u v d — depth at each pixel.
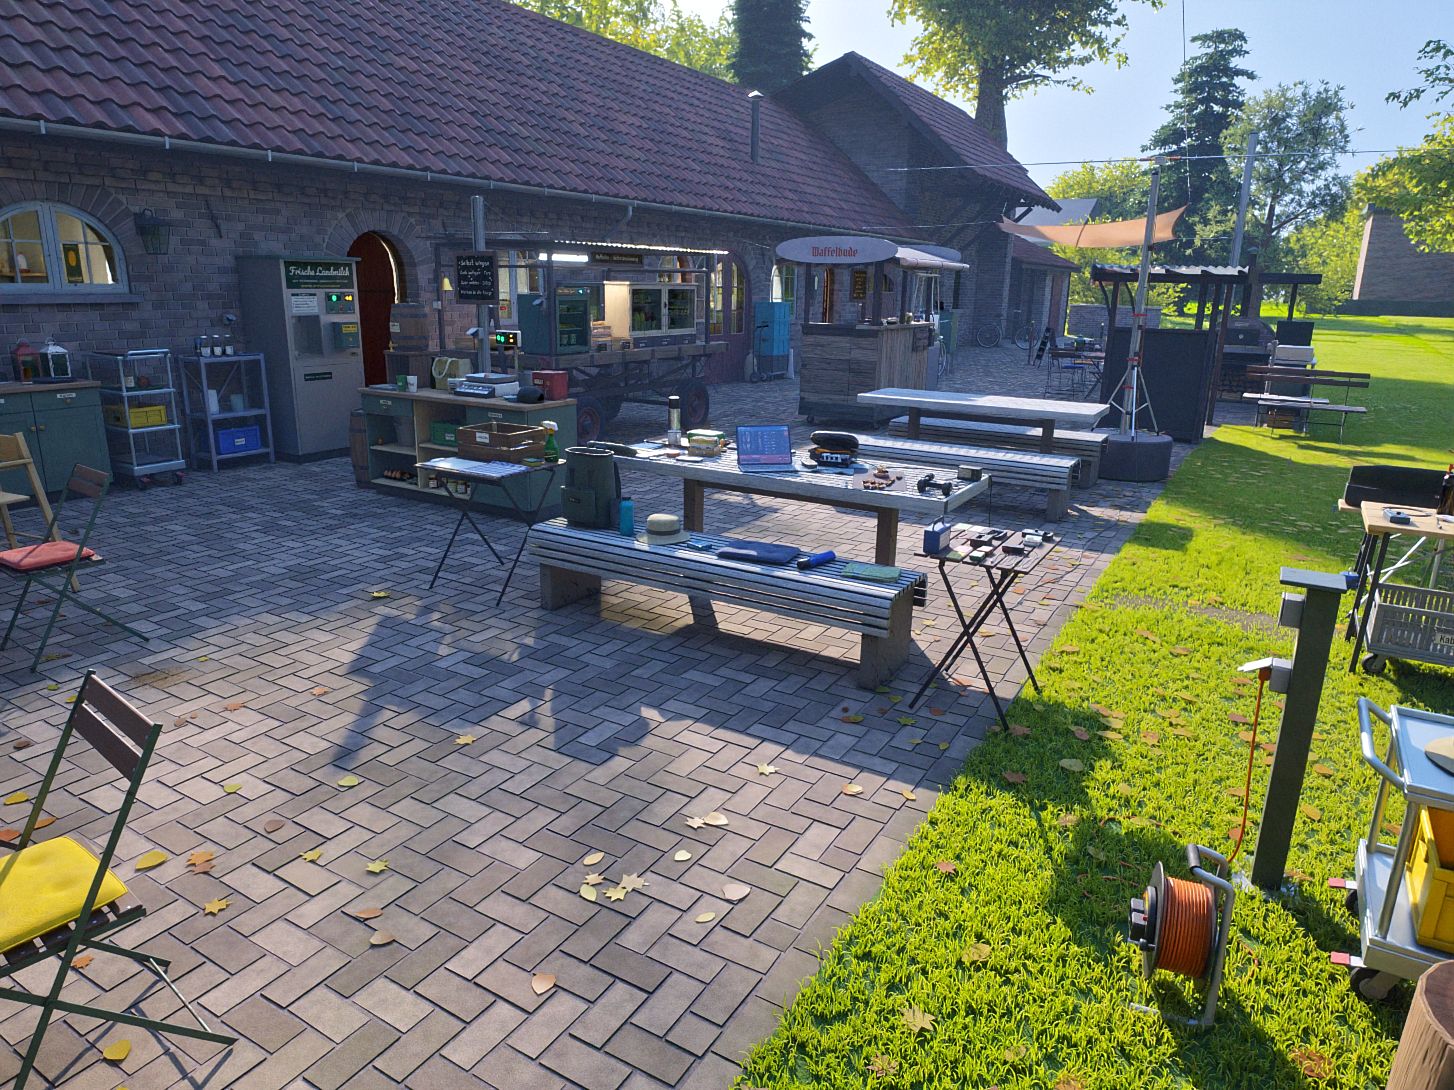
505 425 5.529
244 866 2.799
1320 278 13.991
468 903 2.659
